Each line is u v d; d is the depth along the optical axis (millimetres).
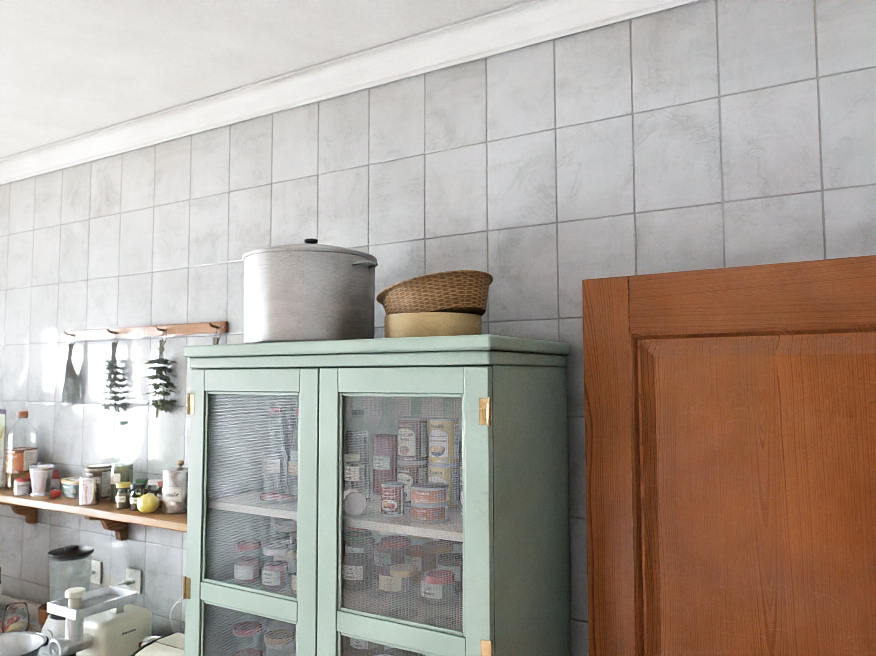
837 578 1339
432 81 2068
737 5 1642
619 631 1562
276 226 2357
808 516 1372
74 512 2471
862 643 1311
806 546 1371
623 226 1751
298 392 1672
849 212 1501
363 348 1556
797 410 1393
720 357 1479
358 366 1593
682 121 1691
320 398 1629
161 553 2557
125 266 2760
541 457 1625
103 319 2813
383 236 2127
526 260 1881
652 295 1563
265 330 1781
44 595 2911
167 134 2647
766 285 1434
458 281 1638
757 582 1416
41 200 3091
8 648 2430
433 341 1464
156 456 2602
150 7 1871
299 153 2322
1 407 3161
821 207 1529
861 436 1330
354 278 1828
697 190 1664
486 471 1400
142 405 2661
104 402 2716
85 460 2821
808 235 1539
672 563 1510
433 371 1477
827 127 1532
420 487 1491
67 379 2846
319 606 1596
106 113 2618
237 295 2433
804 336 1400
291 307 1763
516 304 1889
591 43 1822
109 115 2638
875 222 1476
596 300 1635
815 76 1550
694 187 1668
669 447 1527
